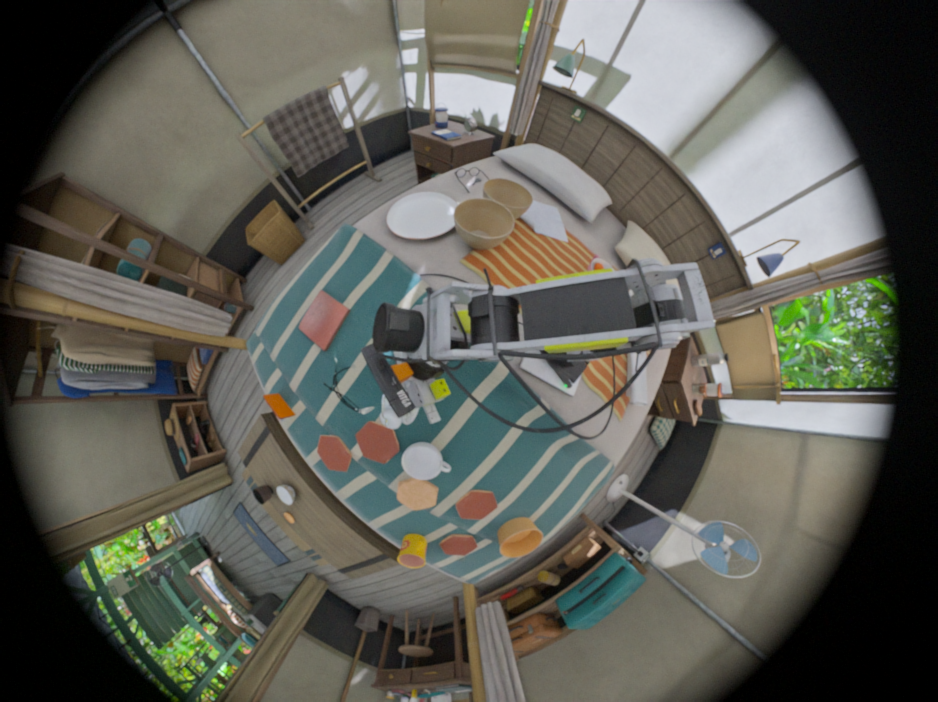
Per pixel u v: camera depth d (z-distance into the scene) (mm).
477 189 627
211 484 534
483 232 577
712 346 462
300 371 498
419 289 527
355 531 498
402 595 693
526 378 510
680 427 835
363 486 445
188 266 521
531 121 539
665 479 659
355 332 520
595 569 391
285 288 548
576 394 502
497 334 186
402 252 568
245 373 1025
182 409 618
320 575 681
